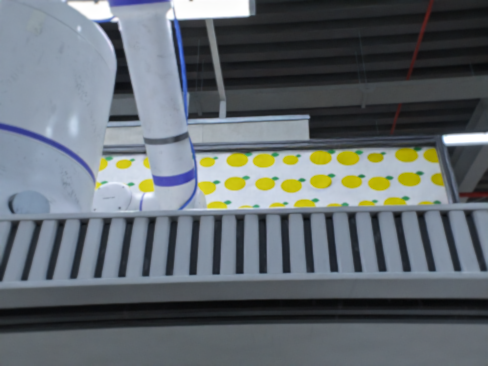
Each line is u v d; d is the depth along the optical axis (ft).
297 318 1.024
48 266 0.902
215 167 6.234
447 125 27.100
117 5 3.233
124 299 0.932
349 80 23.876
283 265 0.886
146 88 3.447
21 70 1.486
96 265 0.900
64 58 1.588
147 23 3.297
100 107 1.685
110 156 6.377
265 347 1.620
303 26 21.384
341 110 25.742
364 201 5.908
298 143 6.284
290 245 0.897
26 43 1.538
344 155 6.255
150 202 3.838
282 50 22.261
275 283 0.871
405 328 1.429
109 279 0.871
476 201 33.269
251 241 0.901
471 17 21.034
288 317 1.024
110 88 1.801
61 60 1.577
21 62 1.499
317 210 0.925
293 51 22.272
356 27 21.241
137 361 1.758
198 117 26.134
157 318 1.032
